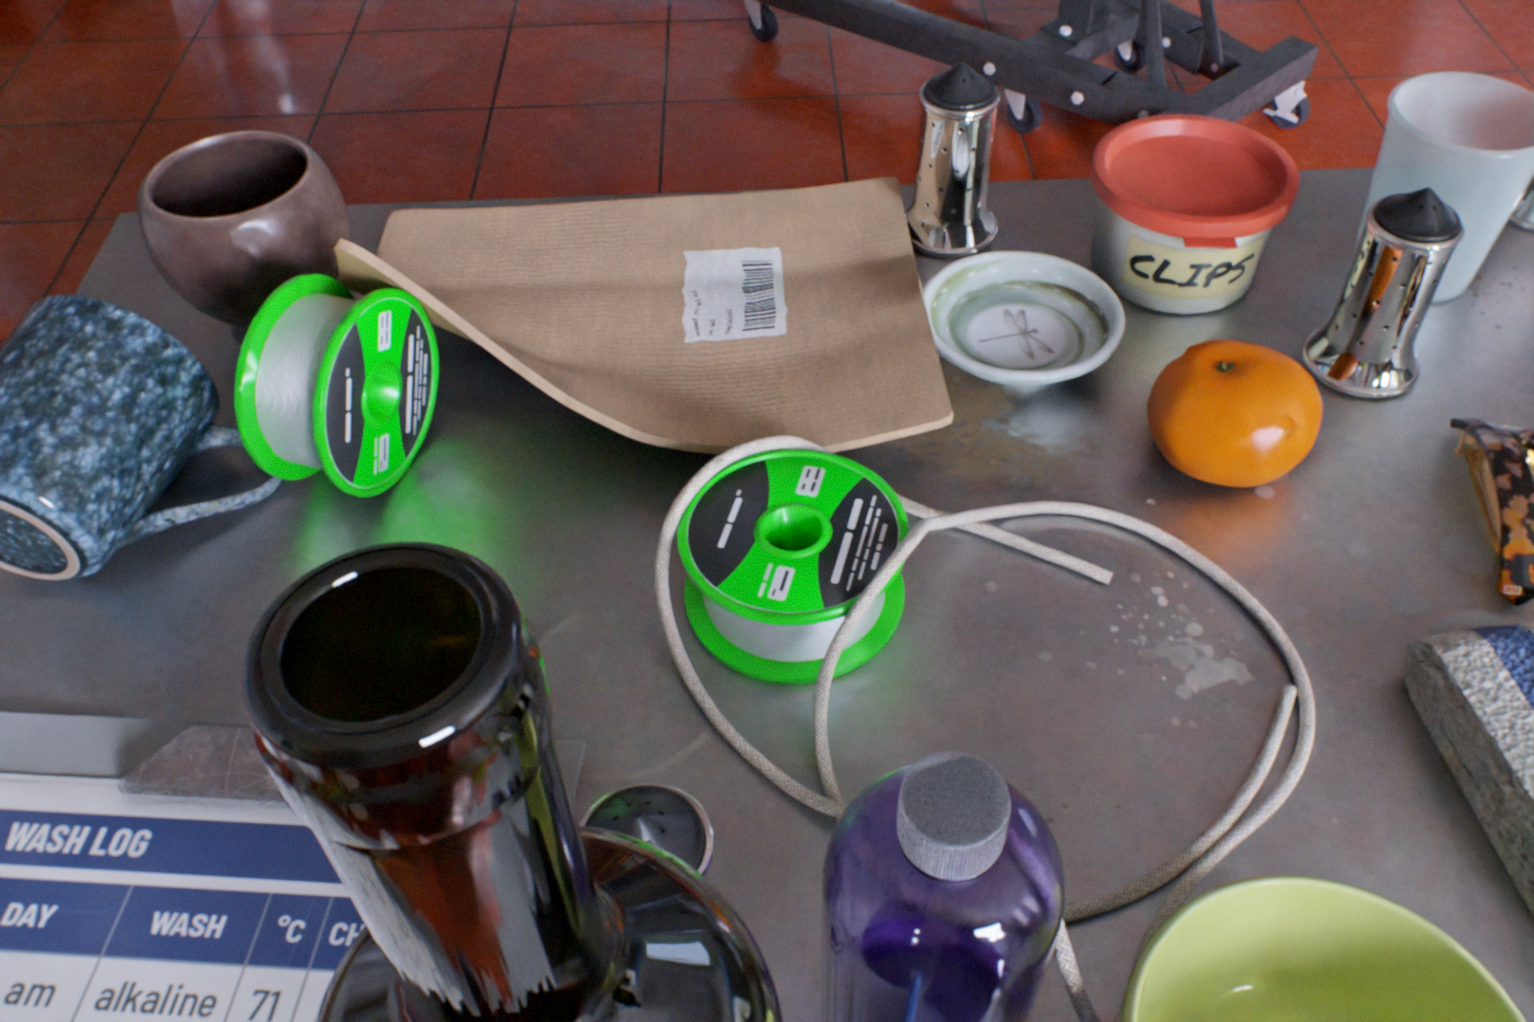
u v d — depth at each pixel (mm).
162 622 516
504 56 2606
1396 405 588
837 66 2550
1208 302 629
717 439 553
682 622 510
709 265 663
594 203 703
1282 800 446
